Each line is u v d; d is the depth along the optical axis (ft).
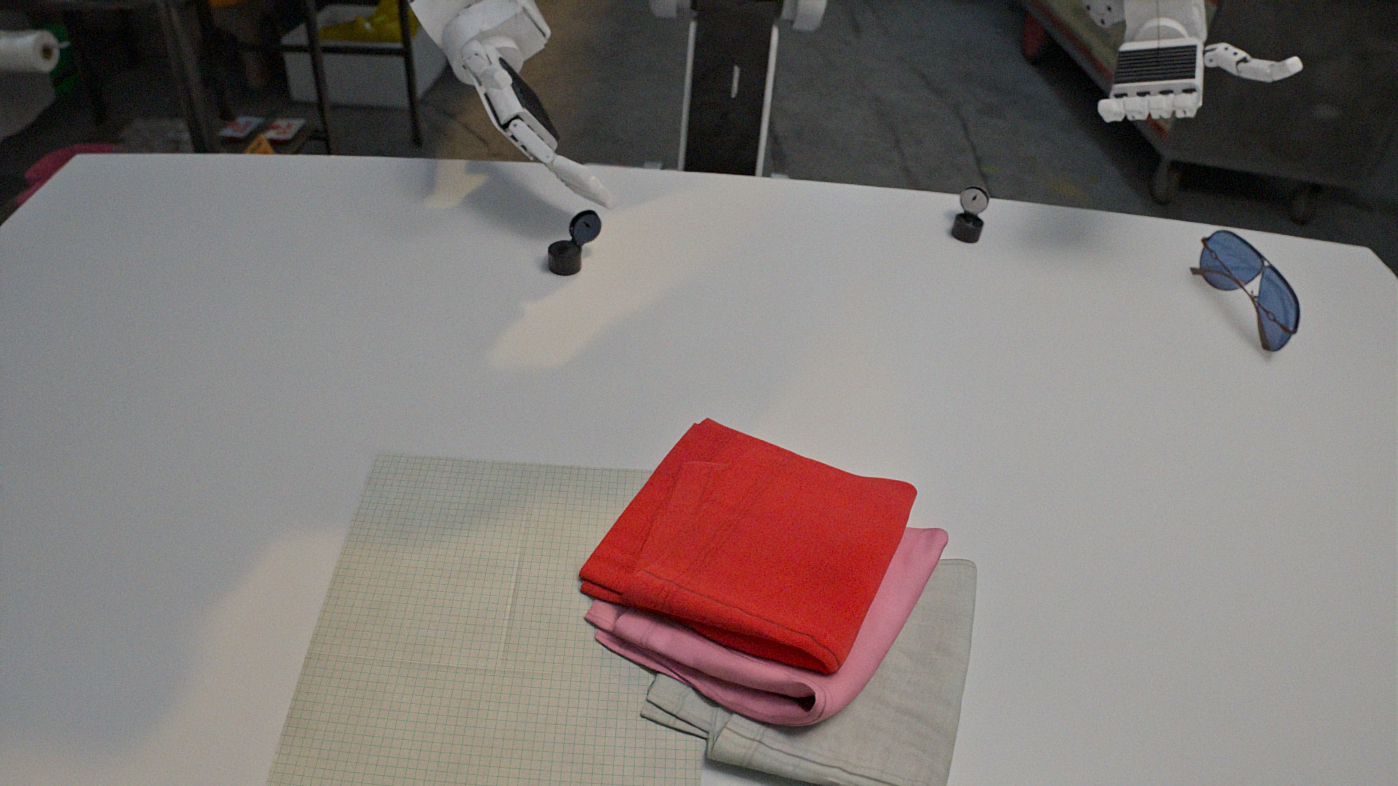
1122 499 1.833
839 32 11.147
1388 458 1.994
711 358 2.094
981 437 1.952
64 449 1.721
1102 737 1.404
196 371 1.936
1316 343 2.358
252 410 1.856
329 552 1.594
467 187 2.628
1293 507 1.843
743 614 1.424
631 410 1.942
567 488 1.758
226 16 8.381
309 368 1.971
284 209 2.484
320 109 5.967
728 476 1.723
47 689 1.313
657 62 9.836
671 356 2.089
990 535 1.737
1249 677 1.499
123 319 2.061
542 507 1.717
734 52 3.482
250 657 1.412
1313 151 7.460
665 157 8.043
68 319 2.047
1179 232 2.779
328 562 1.577
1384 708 1.445
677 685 1.431
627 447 1.856
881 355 2.148
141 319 2.065
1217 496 1.857
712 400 1.984
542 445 1.843
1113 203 8.144
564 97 8.937
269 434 1.806
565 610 1.543
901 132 8.882
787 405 1.988
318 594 1.522
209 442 1.774
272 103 8.572
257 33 8.637
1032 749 1.386
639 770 1.329
